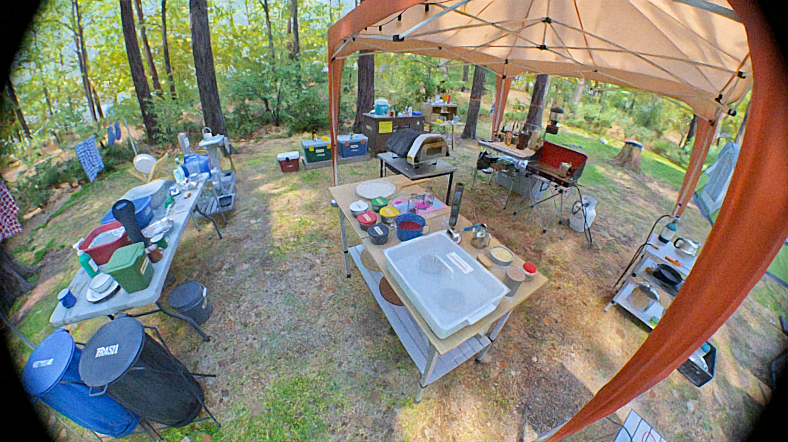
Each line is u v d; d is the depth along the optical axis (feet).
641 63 5.443
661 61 4.732
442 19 6.856
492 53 10.212
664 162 26.188
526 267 2.910
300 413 3.475
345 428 3.347
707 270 0.926
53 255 5.280
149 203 4.366
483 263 3.026
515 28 7.843
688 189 5.581
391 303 4.650
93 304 2.237
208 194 10.185
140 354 2.081
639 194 13.302
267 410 3.419
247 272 6.423
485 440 3.171
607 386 1.636
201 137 22.861
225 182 10.930
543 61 9.395
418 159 7.114
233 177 11.759
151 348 2.303
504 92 11.873
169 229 3.970
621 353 4.243
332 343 4.808
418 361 3.635
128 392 1.789
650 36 4.306
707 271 0.923
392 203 4.677
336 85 7.902
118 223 3.477
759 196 0.588
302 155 16.294
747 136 0.610
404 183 5.464
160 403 2.137
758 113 0.528
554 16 6.177
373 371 4.328
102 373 1.552
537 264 7.213
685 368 3.283
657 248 4.157
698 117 4.748
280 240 7.857
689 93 4.789
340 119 27.163
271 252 7.278
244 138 20.871
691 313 0.991
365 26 4.376
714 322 0.857
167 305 4.963
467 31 7.861
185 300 4.334
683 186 5.719
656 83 5.696
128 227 3.061
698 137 4.925
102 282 2.578
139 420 2.346
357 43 7.472
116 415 1.922
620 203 11.732
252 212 9.374
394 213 4.018
